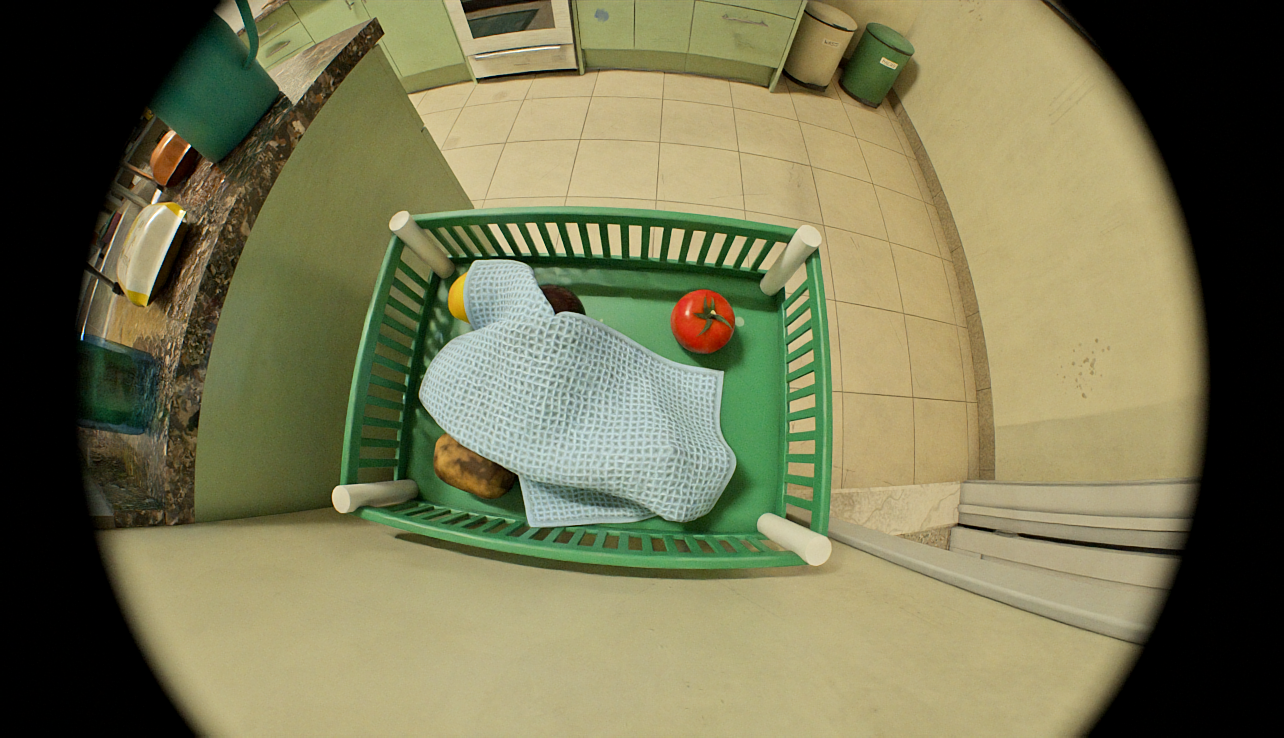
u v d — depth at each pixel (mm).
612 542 397
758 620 200
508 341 282
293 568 152
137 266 97
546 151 1195
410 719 78
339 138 252
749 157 1212
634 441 284
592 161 1185
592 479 283
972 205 998
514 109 1253
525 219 299
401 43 953
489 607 191
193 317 136
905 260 1149
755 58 1139
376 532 279
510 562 285
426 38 968
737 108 1281
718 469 296
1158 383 284
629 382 325
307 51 207
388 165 351
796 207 1169
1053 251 642
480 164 1182
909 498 968
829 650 151
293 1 480
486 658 134
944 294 1129
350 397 254
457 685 108
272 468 230
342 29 754
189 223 152
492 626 168
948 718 70
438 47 1035
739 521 339
